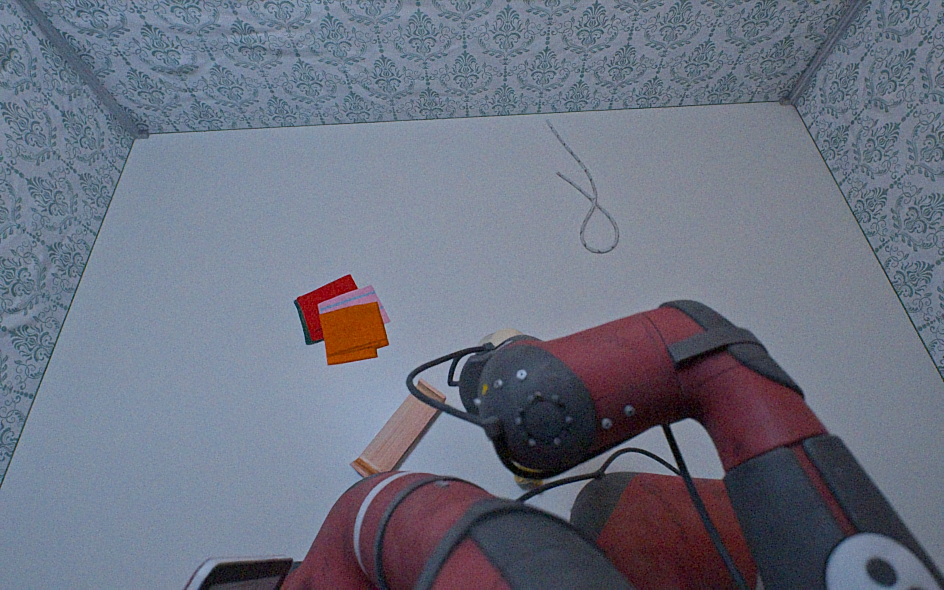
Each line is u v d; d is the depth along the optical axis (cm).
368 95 127.0
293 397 97.6
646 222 117.6
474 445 92.7
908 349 101.2
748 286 108.8
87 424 95.4
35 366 98.6
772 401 29.2
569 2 108.4
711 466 90.5
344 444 93.0
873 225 112.5
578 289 108.9
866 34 111.2
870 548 24.1
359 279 110.7
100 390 98.7
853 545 24.3
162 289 109.9
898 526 25.1
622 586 18.7
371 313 105.2
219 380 99.5
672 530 48.5
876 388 97.3
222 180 125.4
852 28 115.0
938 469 89.8
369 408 96.4
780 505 26.9
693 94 133.4
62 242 107.0
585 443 32.2
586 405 31.5
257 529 86.1
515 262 112.5
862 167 114.6
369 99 128.1
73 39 108.8
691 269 111.1
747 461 29.1
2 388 91.5
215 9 104.9
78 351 102.9
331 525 50.2
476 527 22.2
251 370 100.4
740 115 134.9
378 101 128.9
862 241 114.3
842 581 24.0
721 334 31.7
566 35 115.4
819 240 114.6
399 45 115.0
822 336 102.8
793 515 26.3
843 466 26.6
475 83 125.8
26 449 93.2
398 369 100.2
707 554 47.8
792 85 132.8
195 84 120.9
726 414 30.8
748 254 112.9
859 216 116.3
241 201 122.0
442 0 106.2
